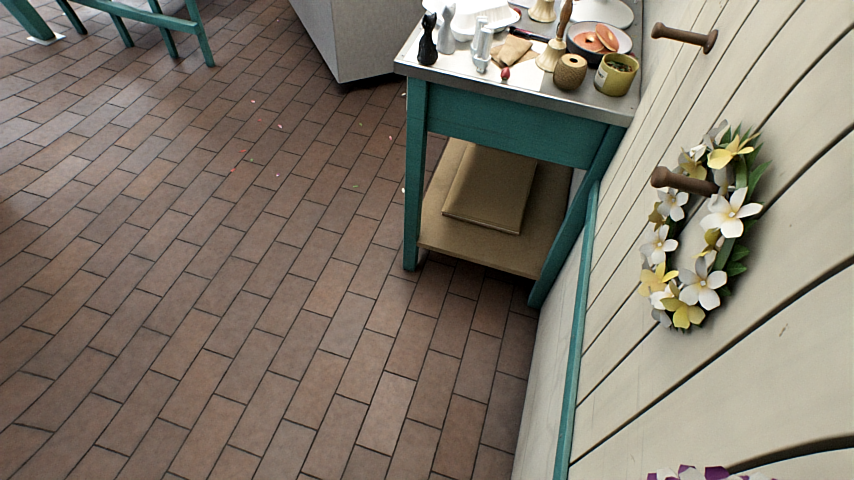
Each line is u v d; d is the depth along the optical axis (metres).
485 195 1.780
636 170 0.881
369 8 2.151
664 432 0.476
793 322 0.331
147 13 2.362
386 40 2.313
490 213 1.725
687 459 0.417
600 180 1.199
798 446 0.301
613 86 1.050
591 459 0.673
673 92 0.781
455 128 1.236
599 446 0.656
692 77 0.703
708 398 0.412
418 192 1.440
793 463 0.300
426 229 1.683
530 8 1.285
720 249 0.429
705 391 0.420
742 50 0.550
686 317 0.464
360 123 2.331
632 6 1.366
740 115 0.506
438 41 1.126
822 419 0.288
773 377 0.335
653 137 0.828
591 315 0.907
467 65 1.110
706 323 0.455
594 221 1.113
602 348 0.775
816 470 0.285
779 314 0.348
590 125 1.111
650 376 0.552
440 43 1.119
